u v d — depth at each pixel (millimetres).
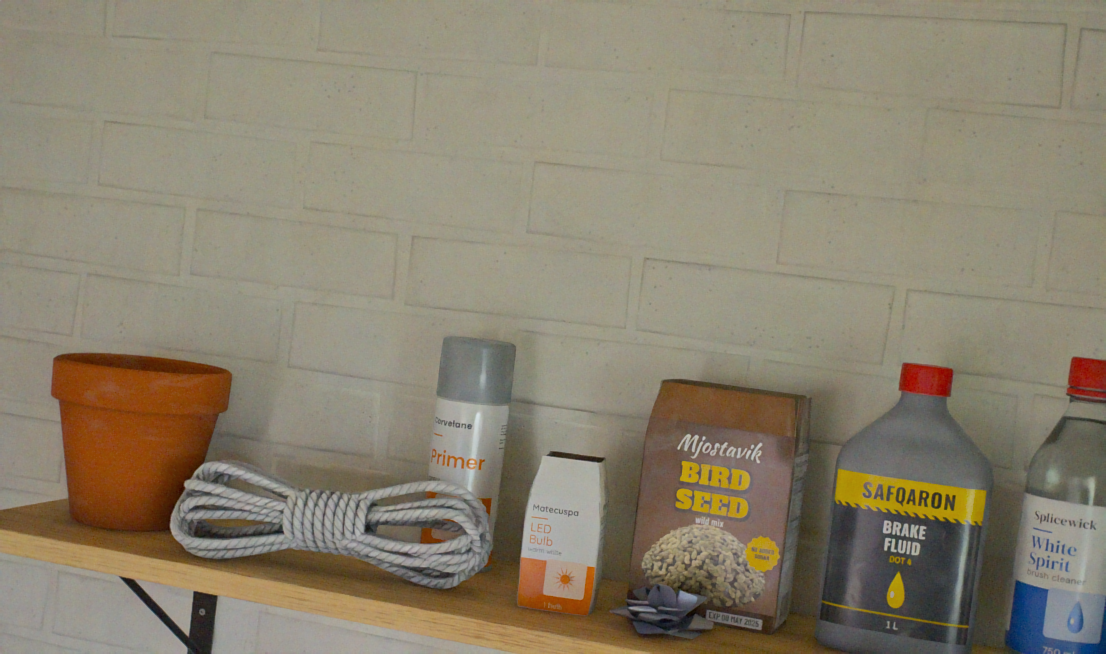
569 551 1186
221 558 1234
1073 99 1230
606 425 1353
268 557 1272
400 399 1411
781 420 1194
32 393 1529
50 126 1519
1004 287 1250
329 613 1173
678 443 1218
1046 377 1238
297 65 1436
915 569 1146
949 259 1261
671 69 1330
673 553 1220
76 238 1510
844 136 1286
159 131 1482
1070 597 1114
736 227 1315
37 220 1523
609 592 1290
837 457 1177
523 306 1372
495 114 1379
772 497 1193
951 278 1261
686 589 1217
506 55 1374
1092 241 1226
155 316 1484
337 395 1428
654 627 1145
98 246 1502
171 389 1289
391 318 1411
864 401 1282
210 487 1236
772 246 1307
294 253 1439
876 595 1155
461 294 1390
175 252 1477
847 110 1285
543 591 1190
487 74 1382
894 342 1277
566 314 1360
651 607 1148
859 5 1282
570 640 1115
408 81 1403
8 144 1534
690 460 1215
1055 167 1235
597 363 1351
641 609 1144
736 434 1202
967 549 1138
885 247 1276
